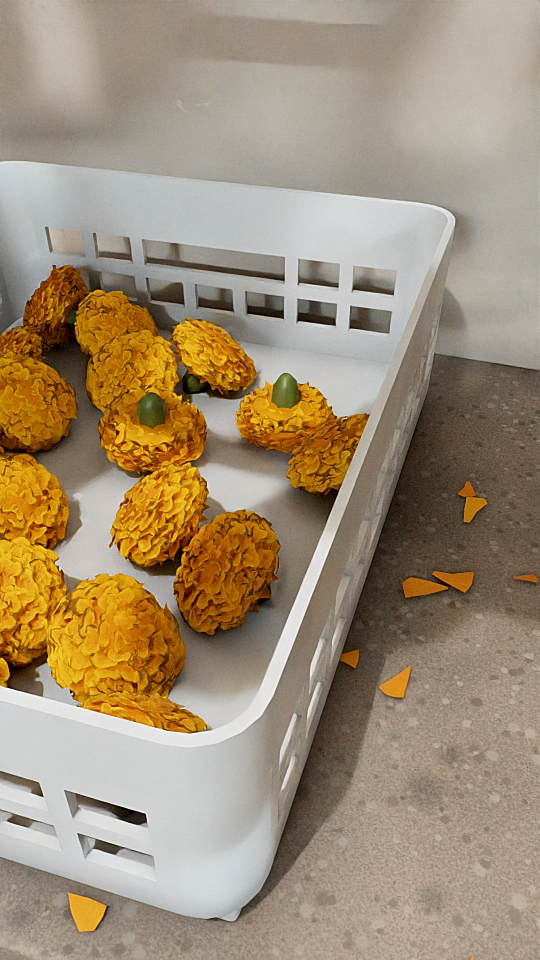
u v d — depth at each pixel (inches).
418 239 19.48
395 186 20.80
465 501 18.39
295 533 16.82
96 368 19.60
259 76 20.33
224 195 20.28
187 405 18.64
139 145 22.38
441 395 21.47
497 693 14.60
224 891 10.86
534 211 20.07
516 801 13.09
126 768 9.22
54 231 24.85
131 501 16.00
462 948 11.48
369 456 12.67
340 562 12.04
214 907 11.12
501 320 21.93
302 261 22.80
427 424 20.54
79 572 16.07
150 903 11.42
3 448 19.02
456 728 14.09
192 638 14.83
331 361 21.62
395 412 14.83
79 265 22.57
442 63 18.86
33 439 18.47
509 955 11.40
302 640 10.23
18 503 15.93
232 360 19.57
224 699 13.86
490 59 18.50
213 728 13.44
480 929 11.66
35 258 22.83
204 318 22.35
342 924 11.73
